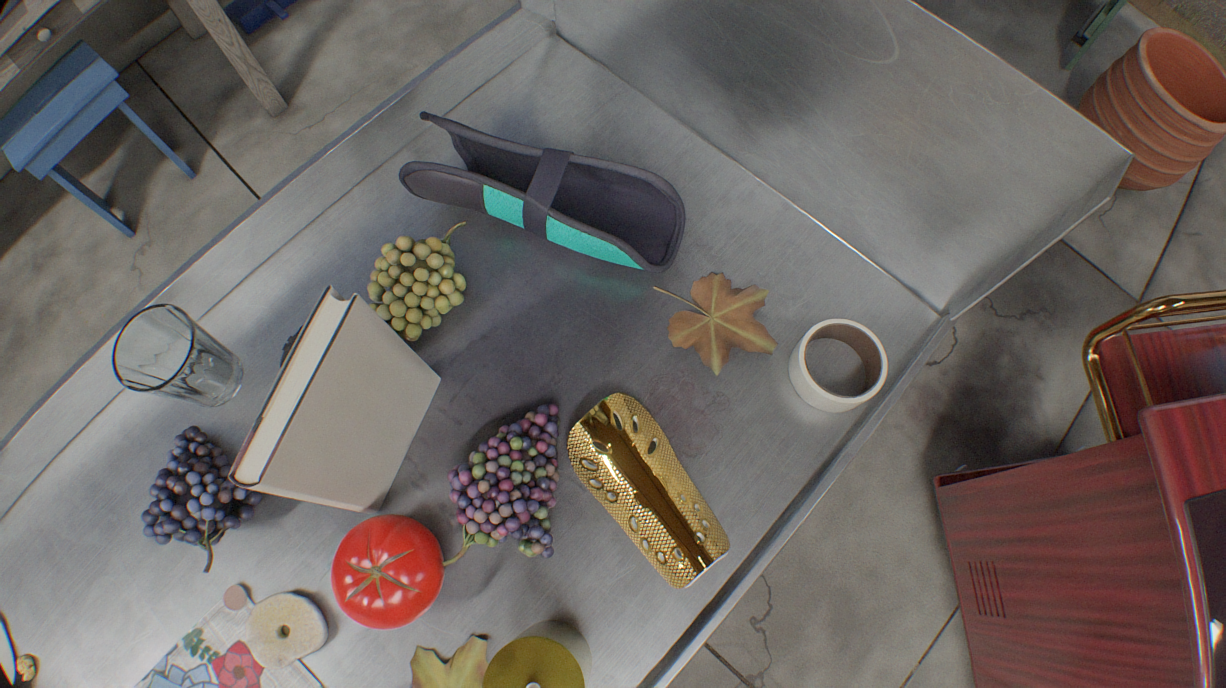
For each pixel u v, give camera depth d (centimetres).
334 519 57.6
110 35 181.2
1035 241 47.6
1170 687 66.6
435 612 54.8
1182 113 137.3
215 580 55.3
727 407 61.8
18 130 129.2
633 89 76.6
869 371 62.0
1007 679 105.6
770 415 61.6
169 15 193.9
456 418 61.3
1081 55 178.9
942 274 61.1
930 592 136.3
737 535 57.4
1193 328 88.8
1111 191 36.7
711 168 72.0
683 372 63.1
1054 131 41.3
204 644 53.0
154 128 183.2
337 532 57.2
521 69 77.3
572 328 64.8
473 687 51.9
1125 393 84.9
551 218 62.0
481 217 69.5
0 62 106.6
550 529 54.8
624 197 68.0
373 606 48.2
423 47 193.5
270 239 65.9
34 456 56.4
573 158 63.2
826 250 68.3
